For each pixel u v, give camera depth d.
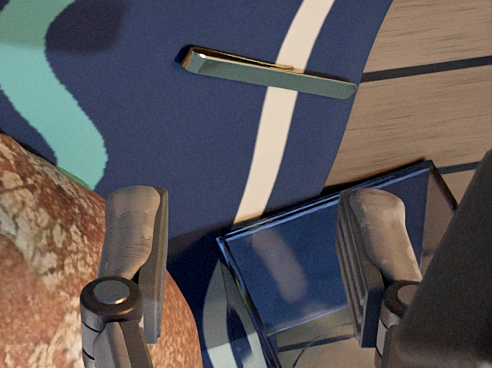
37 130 0.317
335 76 0.333
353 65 0.331
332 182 0.377
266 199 0.372
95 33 0.295
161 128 0.331
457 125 0.371
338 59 0.327
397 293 0.216
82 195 0.313
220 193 0.363
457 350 0.092
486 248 0.096
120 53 0.303
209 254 0.388
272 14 0.306
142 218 0.238
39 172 0.303
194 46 0.307
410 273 0.223
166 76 0.314
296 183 0.370
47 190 0.299
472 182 0.108
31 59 0.296
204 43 0.308
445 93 0.356
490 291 0.091
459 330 0.093
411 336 0.103
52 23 0.288
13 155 0.302
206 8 0.298
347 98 0.343
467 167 0.392
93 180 0.341
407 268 0.225
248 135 0.344
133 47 0.302
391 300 0.214
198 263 0.391
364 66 0.333
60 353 0.289
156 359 0.316
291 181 0.368
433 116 0.364
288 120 0.343
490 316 0.089
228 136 0.341
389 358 0.202
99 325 0.214
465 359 0.091
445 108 0.362
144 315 0.224
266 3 0.302
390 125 0.361
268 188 0.368
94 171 0.338
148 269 0.225
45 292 0.285
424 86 0.351
